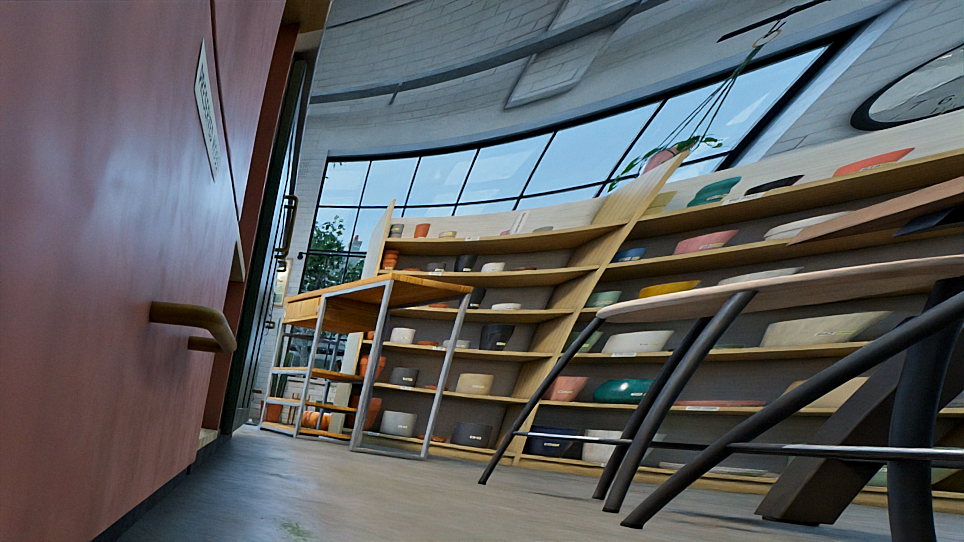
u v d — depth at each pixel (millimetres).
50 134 135
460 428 4133
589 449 3968
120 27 166
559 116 5775
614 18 5513
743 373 3992
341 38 6191
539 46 5597
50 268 150
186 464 538
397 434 4235
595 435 3939
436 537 913
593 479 3523
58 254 153
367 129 6145
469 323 4294
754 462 4018
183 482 1084
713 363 4009
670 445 1713
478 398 4043
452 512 1232
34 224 136
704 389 4024
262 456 1901
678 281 4014
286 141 1076
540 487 2339
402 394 4484
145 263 244
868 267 1674
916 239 3868
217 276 486
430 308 4054
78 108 148
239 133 445
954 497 3651
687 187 3998
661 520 1686
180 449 475
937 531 2430
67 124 143
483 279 4031
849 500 2058
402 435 4226
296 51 1047
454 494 1605
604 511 1723
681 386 1706
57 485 188
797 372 3960
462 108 5906
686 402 3832
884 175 3661
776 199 3724
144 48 189
